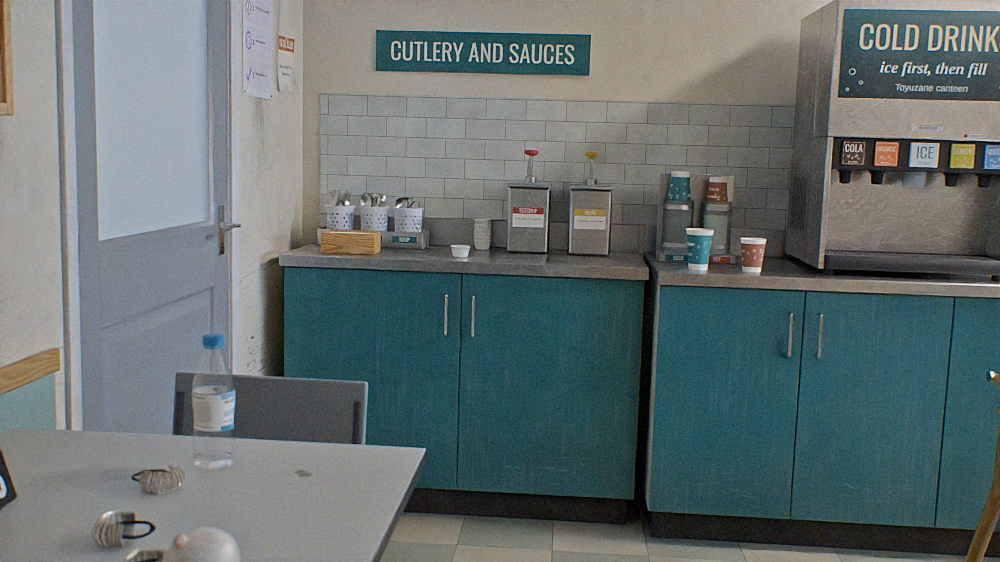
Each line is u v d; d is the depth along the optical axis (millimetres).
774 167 3672
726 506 3217
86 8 2098
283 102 3535
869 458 3161
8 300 1845
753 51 3634
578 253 3559
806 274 3176
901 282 3066
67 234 2025
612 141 3706
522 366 3314
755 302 3128
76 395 2087
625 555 3166
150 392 2508
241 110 3092
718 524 3298
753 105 3650
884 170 3136
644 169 3710
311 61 3764
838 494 3183
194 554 1101
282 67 3501
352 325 3341
